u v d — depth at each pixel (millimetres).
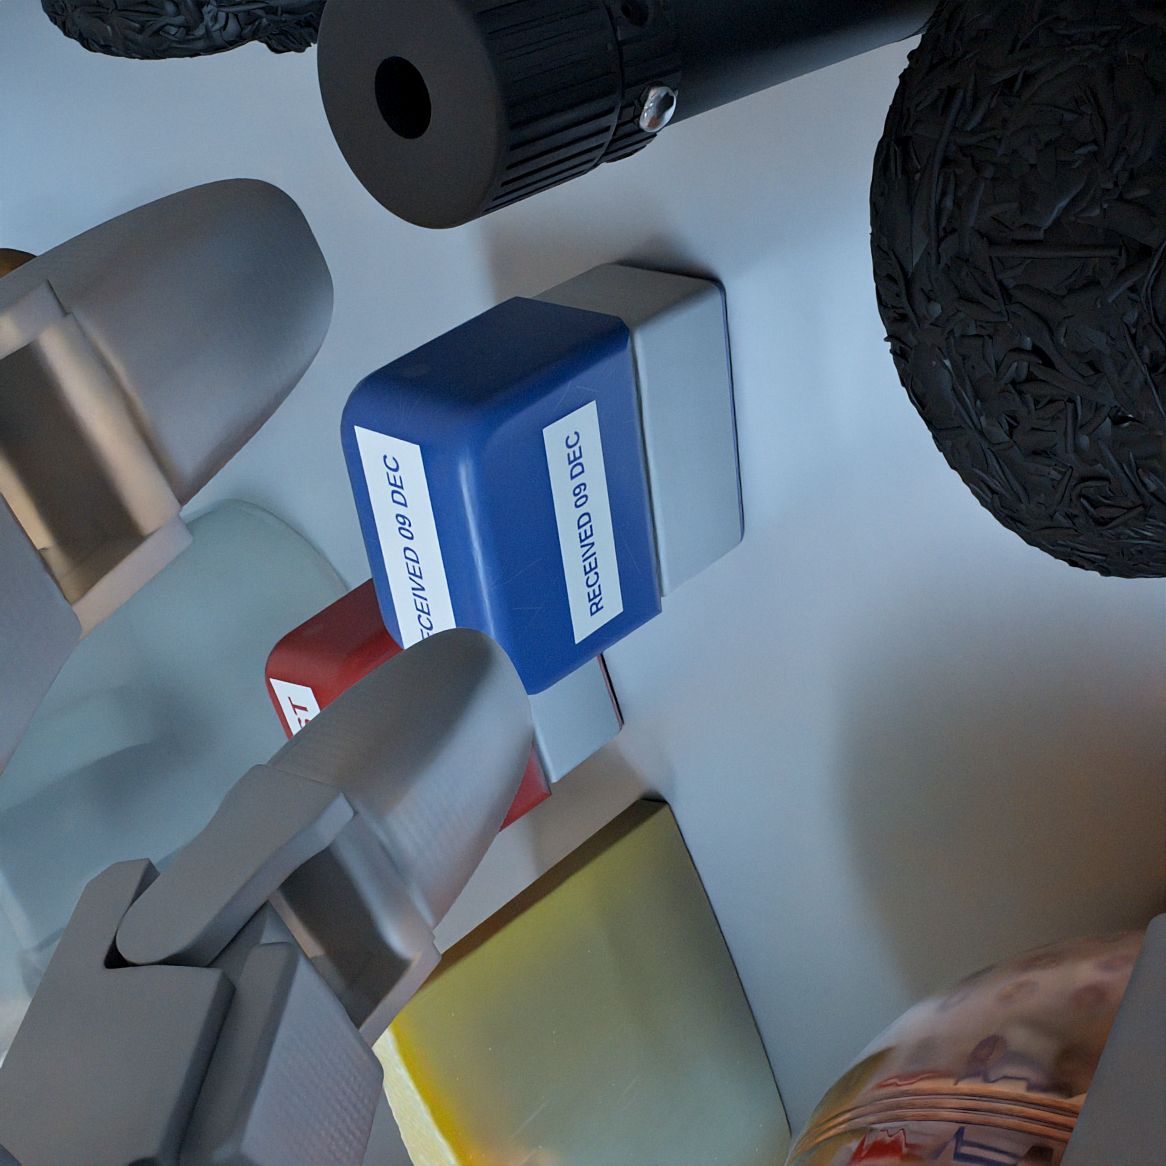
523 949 354
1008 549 268
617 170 291
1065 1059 209
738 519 310
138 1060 117
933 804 314
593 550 272
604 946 370
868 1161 222
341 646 323
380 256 359
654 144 280
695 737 363
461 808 151
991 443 172
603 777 401
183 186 408
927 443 269
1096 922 296
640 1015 377
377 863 143
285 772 144
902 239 167
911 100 164
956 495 270
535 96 150
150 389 115
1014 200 153
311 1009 125
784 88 253
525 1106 353
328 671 320
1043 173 150
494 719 157
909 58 167
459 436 243
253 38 263
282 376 128
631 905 376
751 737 348
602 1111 368
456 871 151
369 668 319
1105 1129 55
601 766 399
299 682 328
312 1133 121
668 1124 383
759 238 274
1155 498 159
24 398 113
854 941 357
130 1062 117
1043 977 232
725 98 184
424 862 146
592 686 370
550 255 316
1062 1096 204
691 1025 389
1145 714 263
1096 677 267
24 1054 122
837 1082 259
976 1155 205
